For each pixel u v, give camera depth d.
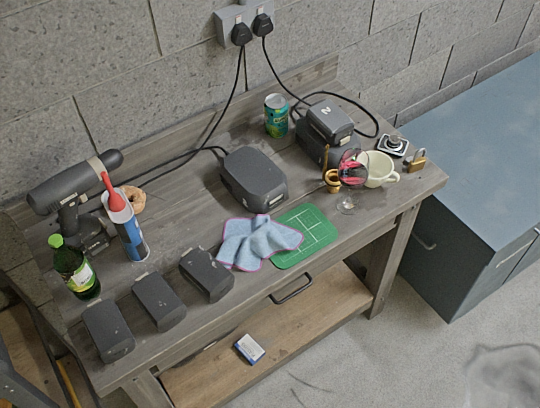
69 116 1.192
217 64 1.339
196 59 1.288
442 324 1.994
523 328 1.974
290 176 1.369
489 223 1.523
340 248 1.264
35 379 1.366
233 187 1.302
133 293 1.132
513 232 1.502
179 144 1.401
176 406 1.651
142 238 1.187
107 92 1.205
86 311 1.096
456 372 1.884
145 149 1.342
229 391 1.673
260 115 1.510
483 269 1.567
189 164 1.407
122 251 1.248
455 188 1.604
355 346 1.954
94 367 1.082
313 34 1.465
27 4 0.971
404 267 1.976
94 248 1.224
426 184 1.339
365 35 1.599
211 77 1.358
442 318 1.913
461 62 2.057
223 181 1.338
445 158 1.677
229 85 1.415
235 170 1.307
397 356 1.926
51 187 1.057
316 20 1.433
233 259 1.216
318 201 1.318
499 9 1.947
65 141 1.233
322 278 1.904
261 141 1.448
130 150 1.321
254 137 1.458
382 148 1.392
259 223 1.266
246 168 1.309
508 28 2.085
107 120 1.261
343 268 1.926
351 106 1.520
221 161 1.337
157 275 1.143
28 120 1.139
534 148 1.690
